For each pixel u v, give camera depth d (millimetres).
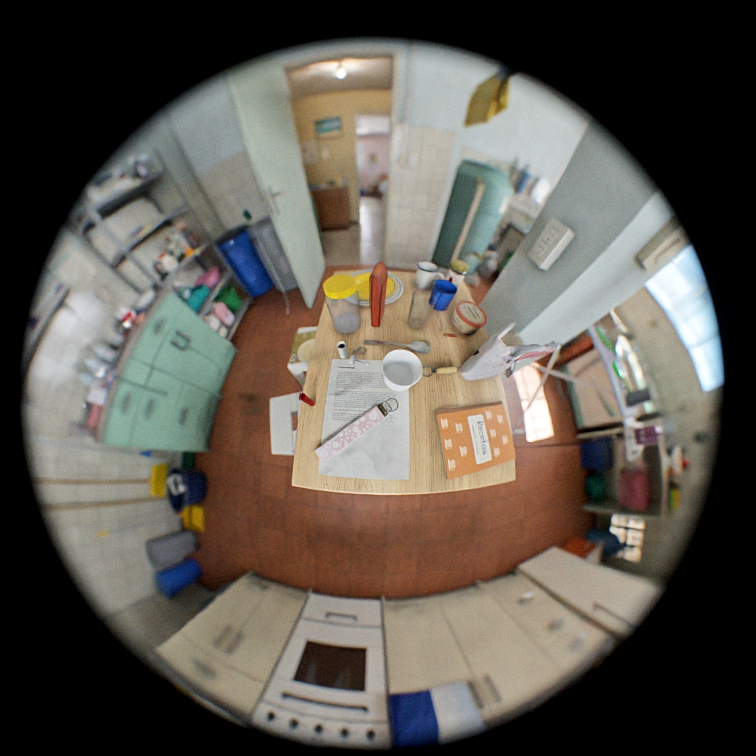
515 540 736
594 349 838
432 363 400
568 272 159
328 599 585
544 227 167
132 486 386
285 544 780
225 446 997
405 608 527
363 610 523
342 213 1953
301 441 334
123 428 306
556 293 205
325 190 1526
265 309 1492
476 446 319
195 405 842
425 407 360
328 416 353
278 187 508
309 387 377
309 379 384
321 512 876
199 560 609
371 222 2472
